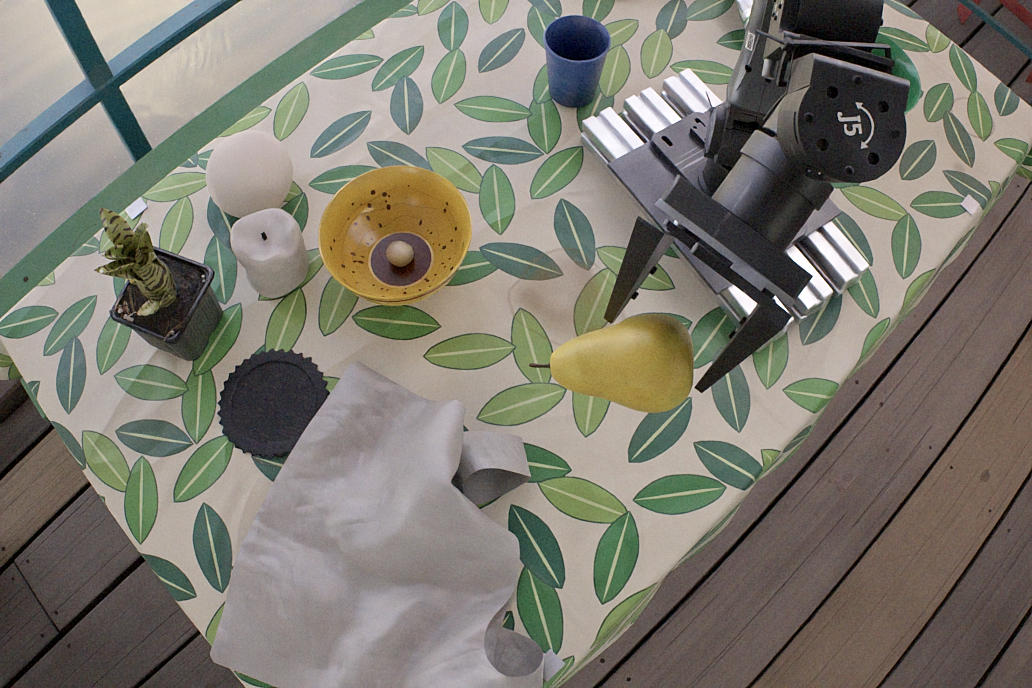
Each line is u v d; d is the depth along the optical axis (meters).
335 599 0.790
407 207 0.937
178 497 0.834
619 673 1.477
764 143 0.501
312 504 0.832
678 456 0.860
